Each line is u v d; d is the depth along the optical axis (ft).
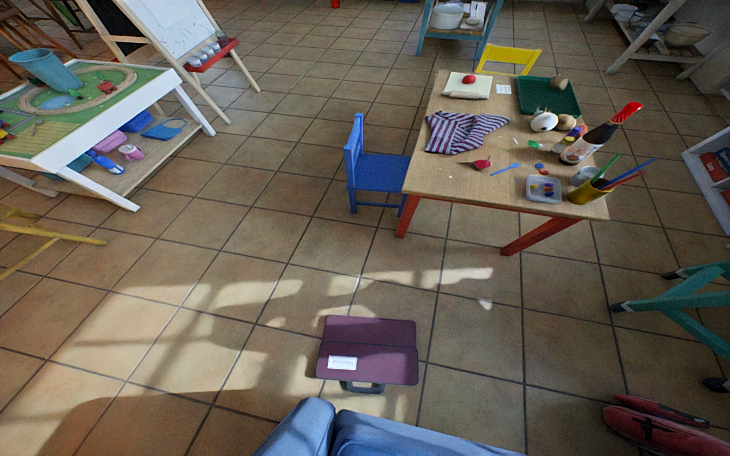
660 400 2.838
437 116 3.240
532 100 3.433
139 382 2.975
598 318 3.338
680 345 3.149
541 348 3.143
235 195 4.586
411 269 3.749
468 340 3.201
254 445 2.651
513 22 9.063
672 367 3.017
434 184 2.599
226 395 2.898
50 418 2.792
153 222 4.265
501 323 3.312
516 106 3.373
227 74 7.094
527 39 8.237
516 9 9.777
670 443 2.125
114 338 3.248
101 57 7.752
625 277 3.652
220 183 4.755
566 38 8.251
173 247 3.991
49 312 3.440
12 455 2.623
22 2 10.720
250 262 3.835
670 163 4.958
